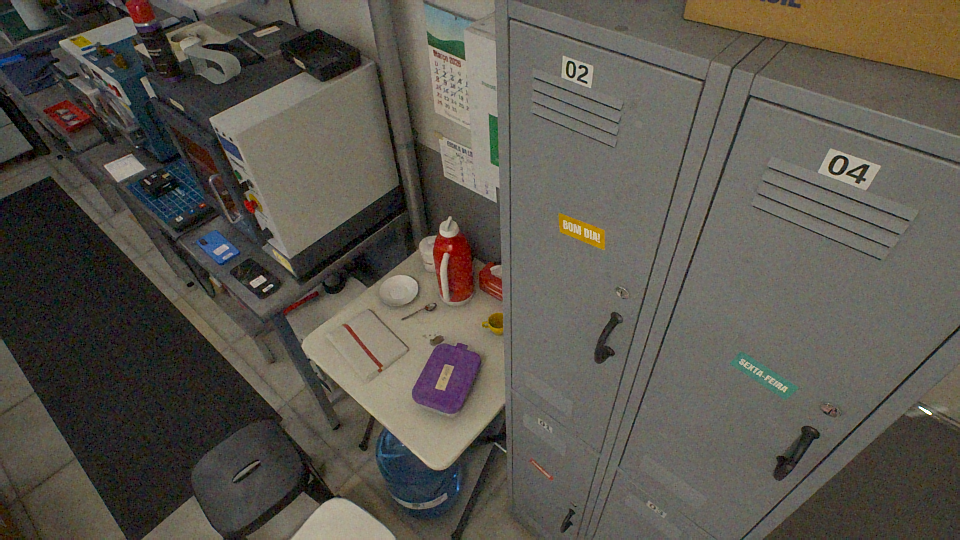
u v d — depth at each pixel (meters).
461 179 1.606
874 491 1.222
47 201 3.258
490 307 1.643
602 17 0.562
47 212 3.188
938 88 0.444
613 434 1.035
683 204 0.606
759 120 0.493
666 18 0.553
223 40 1.757
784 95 0.466
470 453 2.091
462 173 1.584
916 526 1.199
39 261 2.913
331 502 1.549
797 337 0.607
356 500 1.991
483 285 1.663
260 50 1.494
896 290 0.500
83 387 2.367
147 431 2.213
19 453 2.178
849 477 1.249
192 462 2.114
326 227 1.598
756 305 0.620
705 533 1.018
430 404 1.365
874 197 0.464
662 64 0.525
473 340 1.565
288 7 1.701
